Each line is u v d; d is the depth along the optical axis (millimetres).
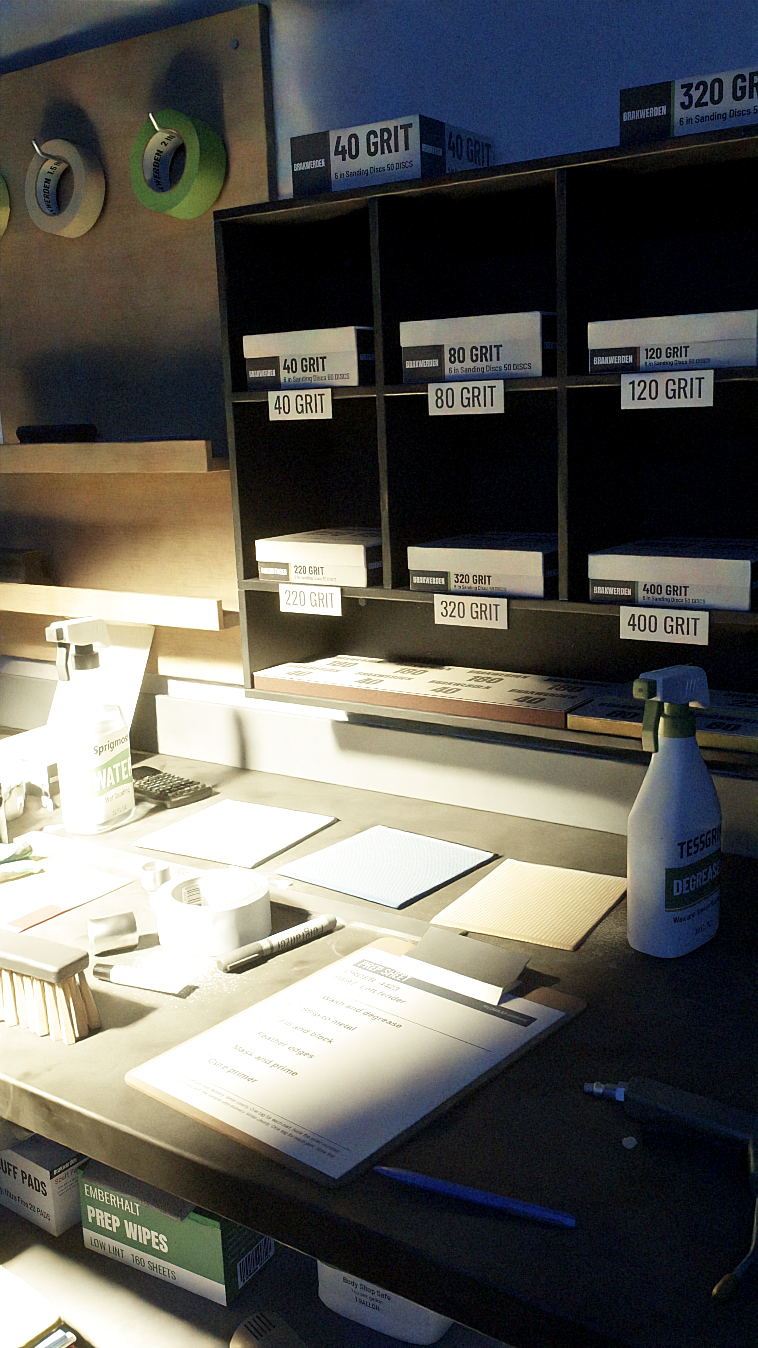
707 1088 909
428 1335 1572
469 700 1337
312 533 1514
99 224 1716
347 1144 849
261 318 1462
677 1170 815
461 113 1397
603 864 1348
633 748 1232
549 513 1428
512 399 1425
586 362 1222
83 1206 1778
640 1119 868
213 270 1619
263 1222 822
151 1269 1729
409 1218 777
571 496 1223
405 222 1315
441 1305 744
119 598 1665
